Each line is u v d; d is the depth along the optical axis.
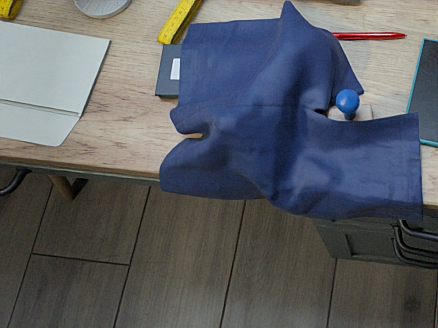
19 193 1.528
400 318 1.415
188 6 0.838
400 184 0.760
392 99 0.807
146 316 1.420
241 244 1.478
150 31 0.846
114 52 0.835
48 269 1.461
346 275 1.450
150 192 1.526
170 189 0.786
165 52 0.813
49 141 0.788
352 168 0.771
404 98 0.807
